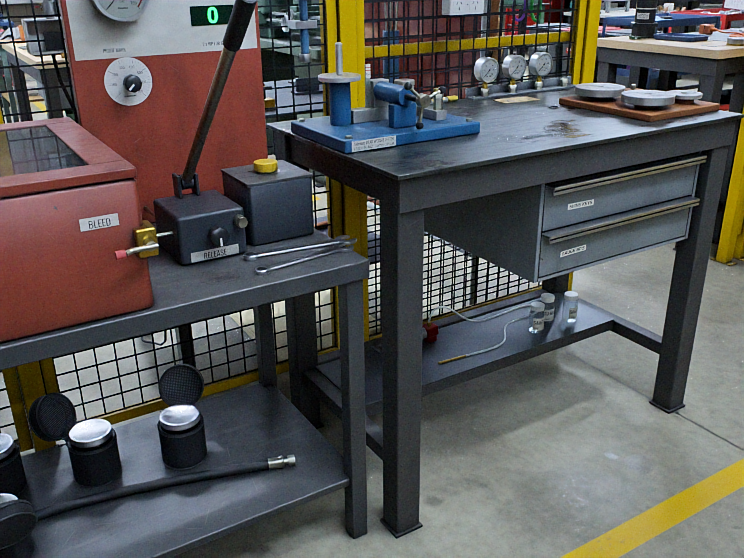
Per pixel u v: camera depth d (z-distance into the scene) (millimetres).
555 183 1678
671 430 2139
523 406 2264
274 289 1394
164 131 1660
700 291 2094
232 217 1487
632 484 1922
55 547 1501
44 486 1678
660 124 1792
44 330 1202
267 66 5048
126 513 1592
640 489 1903
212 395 2343
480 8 2077
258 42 1706
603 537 1745
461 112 1965
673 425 2162
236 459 1761
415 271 1514
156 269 1456
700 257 2039
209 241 1452
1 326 1164
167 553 1489
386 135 1589
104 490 1662
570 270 1805
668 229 1960
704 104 1931
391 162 1483
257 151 1794
